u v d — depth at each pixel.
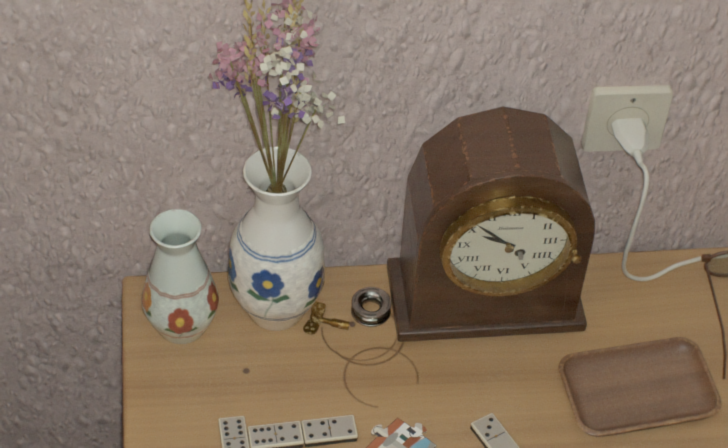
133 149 1.494
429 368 1.538
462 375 1.534
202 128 1.483
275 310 1.504
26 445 1.846
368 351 1.548
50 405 1.790
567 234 1.435
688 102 1.524
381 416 1.497
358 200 1.581
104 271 1.622
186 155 1.508
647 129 1.532
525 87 1.486
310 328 1.555
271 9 1.382
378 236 1.626
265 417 1.489
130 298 1.577
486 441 1.471
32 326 1.678
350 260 1.650
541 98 1.500
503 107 1.448
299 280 1.484
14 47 1.380
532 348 1.560
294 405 1.500
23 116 1.445
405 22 1.410
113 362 1.740
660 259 1.646
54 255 1.596
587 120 1.522
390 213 1.601
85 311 1.668
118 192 1.536
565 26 1.433
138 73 1.421
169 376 1.515
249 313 1.531
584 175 1.588
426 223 1.430
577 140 1.549
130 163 1.507
